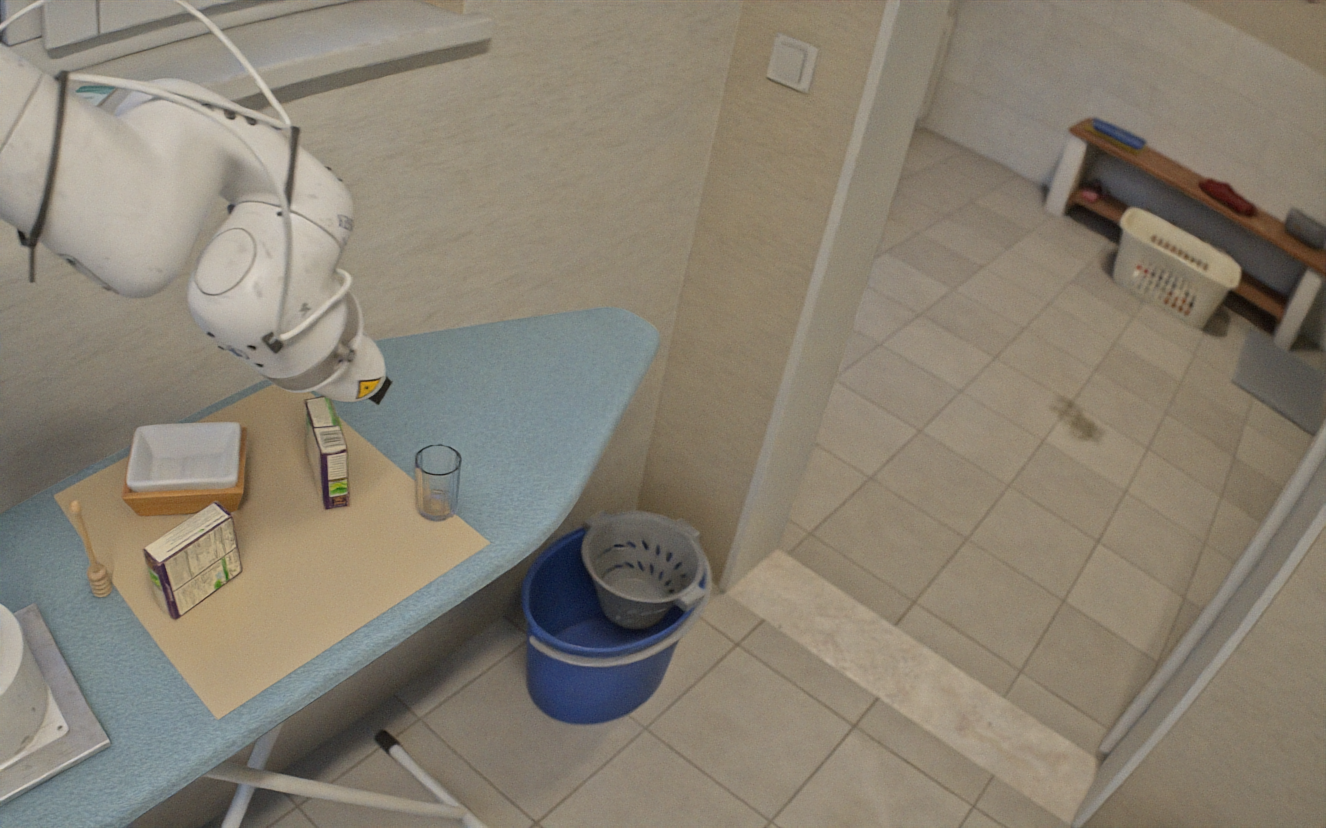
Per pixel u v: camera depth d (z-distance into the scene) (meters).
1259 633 1.339
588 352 1.187
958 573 2.288
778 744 1.833
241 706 0.725
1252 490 2.806
